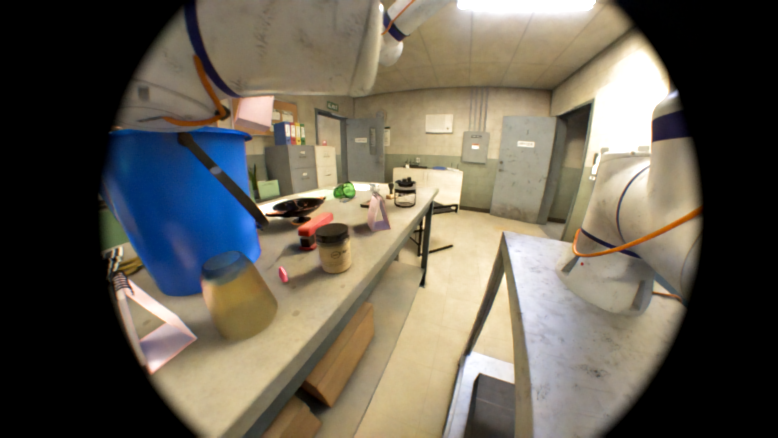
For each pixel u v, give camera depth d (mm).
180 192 163
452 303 1261
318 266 312
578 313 212
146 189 130
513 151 2889
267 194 2053
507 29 1313
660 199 99
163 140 133
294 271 291
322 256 279
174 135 142
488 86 2822
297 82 104
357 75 109
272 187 2109
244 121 312
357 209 676
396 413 584
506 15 1130
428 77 2730
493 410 438
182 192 165
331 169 2805
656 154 101
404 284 1202
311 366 238
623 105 1030
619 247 124
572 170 2700
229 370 118
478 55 1896
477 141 3105
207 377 104
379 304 1015
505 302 1237
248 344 150
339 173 4690
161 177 141
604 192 219
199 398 85
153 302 117
